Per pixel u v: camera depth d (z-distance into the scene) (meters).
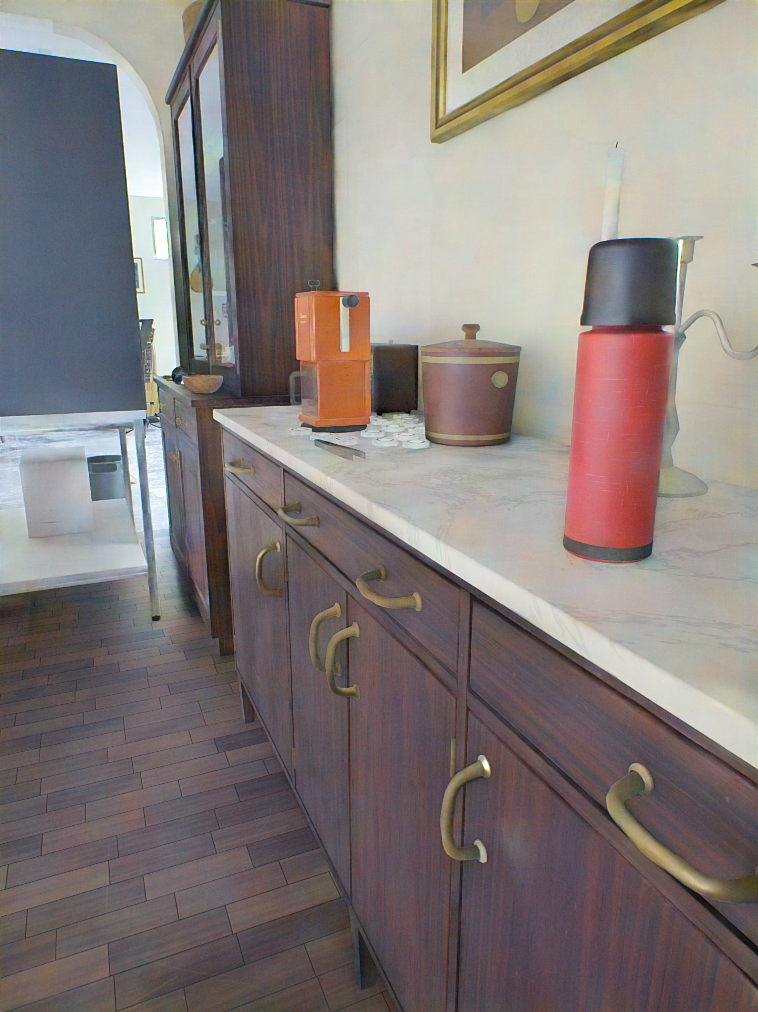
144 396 2.347
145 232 7.740
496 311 1.373
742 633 0.453
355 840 1.041
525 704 0.570
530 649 0.555
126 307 2.253
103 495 4.289
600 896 0.504
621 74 1.012
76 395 2.256
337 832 1.127
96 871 1.382
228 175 1.958
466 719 0.670
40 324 2.166
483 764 0.637
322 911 1.286
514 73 1.222
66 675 2.163
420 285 1.659
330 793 1.141
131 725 1.890
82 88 2.062
